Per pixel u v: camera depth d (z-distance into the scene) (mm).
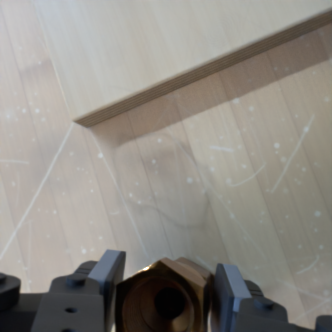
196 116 177
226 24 163
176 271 128
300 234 164
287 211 166
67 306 82
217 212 171
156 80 166
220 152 174
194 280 129
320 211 164
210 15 165
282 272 164
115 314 130
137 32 170
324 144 166
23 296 110
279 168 169
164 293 164
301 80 171
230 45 162
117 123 183
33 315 102
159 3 170
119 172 181
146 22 170
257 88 174
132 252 176
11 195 189
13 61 196
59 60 175
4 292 99
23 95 193
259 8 162
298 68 171
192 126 177
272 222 167
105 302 118
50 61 193
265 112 172
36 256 184
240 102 174
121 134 182
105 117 180
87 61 173
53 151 188
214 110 176
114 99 169
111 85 170
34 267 183
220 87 177
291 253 164
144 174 179
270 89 173
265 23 161
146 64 168
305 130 168
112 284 123
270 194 168
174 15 168
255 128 172
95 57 172
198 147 176
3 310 100
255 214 168
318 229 163
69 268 180
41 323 74
